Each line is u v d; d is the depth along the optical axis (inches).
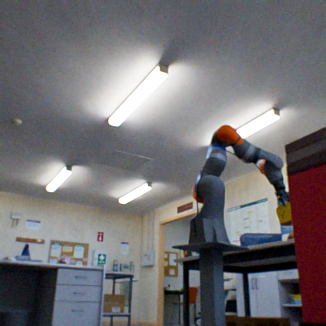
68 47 137.60
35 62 146.34
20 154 235.79
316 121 188.84
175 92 165.49
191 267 118.28
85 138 212.07
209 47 136.54
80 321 129.29
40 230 320.39
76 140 214.79
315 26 125.42
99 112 183.49
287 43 133.75
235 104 174.43
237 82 157.43
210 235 83.98
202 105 175.75
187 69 149.38
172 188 298.28
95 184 291.42
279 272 192.93
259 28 126.82
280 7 117.77
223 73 151.55
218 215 87.11
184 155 233.59
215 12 120.26
